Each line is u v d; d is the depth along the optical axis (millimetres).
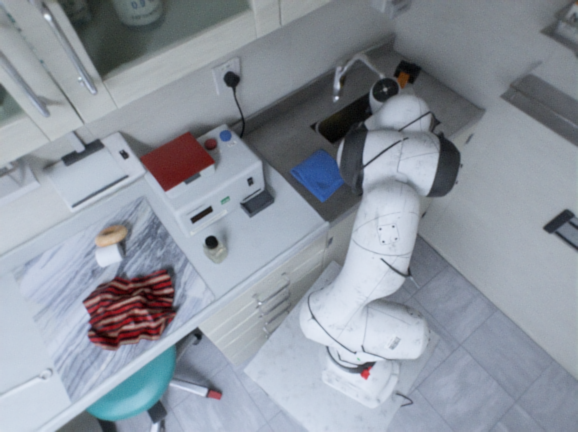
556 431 1601
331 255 1335
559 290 1491
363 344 713
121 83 539
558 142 1163
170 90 974
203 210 1001
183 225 997
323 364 1009
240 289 994
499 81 1204
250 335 1403
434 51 1335
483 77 1240
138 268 1032
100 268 1034
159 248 1061
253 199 1112
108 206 1094
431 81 1372
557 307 1550
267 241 1069
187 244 1068
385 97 973
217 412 1651
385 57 1439
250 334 1393
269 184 1164
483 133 1361
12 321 970
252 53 1060
